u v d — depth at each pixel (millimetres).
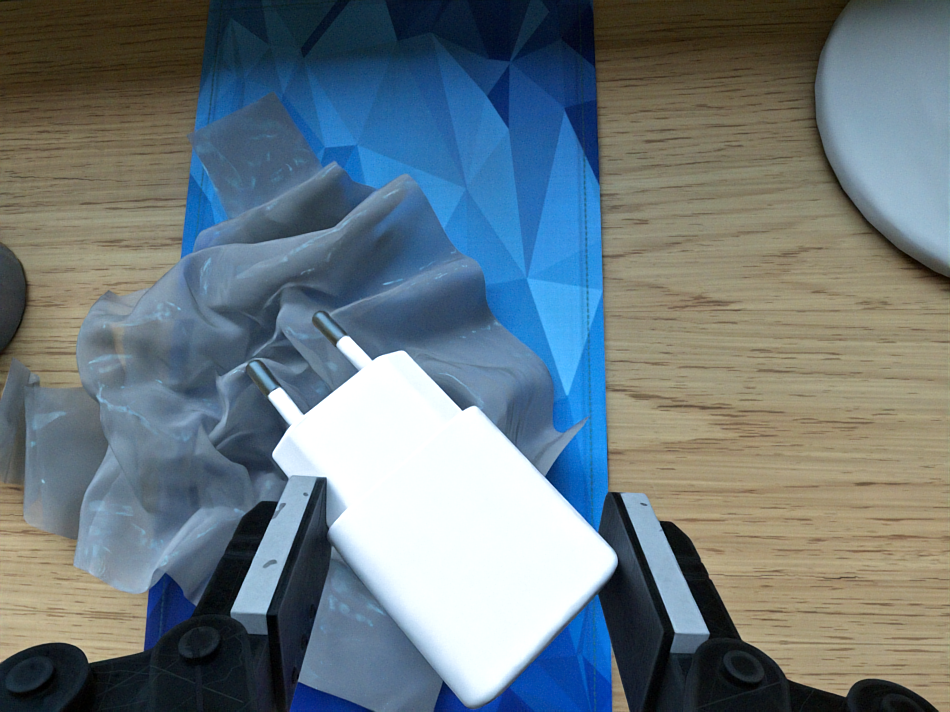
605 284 277
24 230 311
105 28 329
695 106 288
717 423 262
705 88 289
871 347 261
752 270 272
